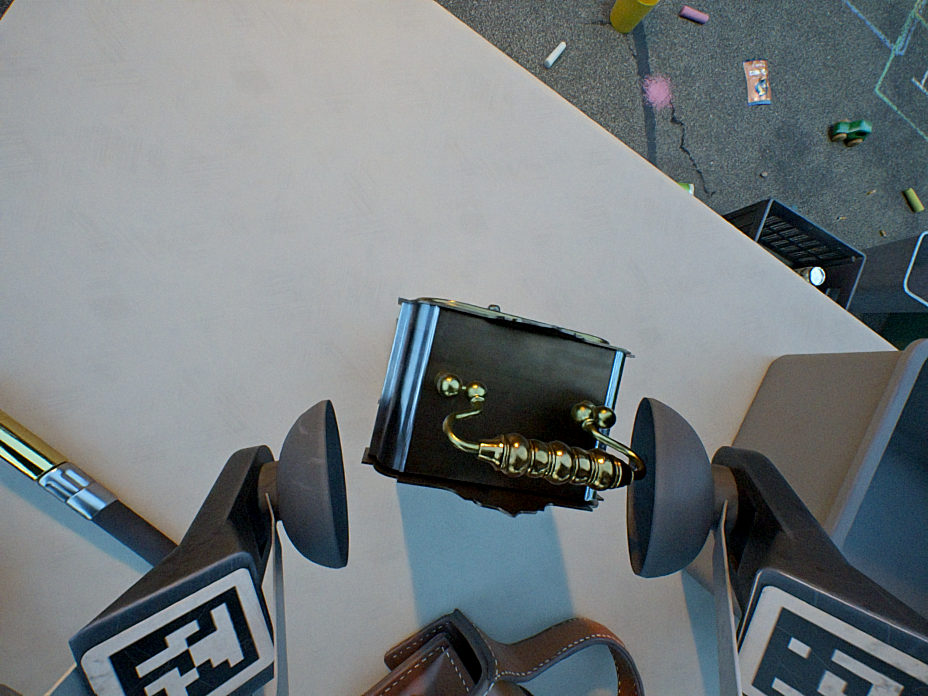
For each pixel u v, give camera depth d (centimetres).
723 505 6.5
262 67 17.2
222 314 17.2
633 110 102.7
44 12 15.5
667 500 5.9
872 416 16.8
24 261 15.6
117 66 16.1
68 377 16.1
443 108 18.9
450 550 19.6
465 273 19.3
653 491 8.8
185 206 16.7
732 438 22.8
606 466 6.4
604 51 100.6
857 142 114.8
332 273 18.0
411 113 18.6
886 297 103.8
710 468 6.5
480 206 19.4
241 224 17.2
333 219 18.0
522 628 20.5
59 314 15.9
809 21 113.4
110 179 16.2
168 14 16.4
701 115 107.0
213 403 17.2
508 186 19.6
